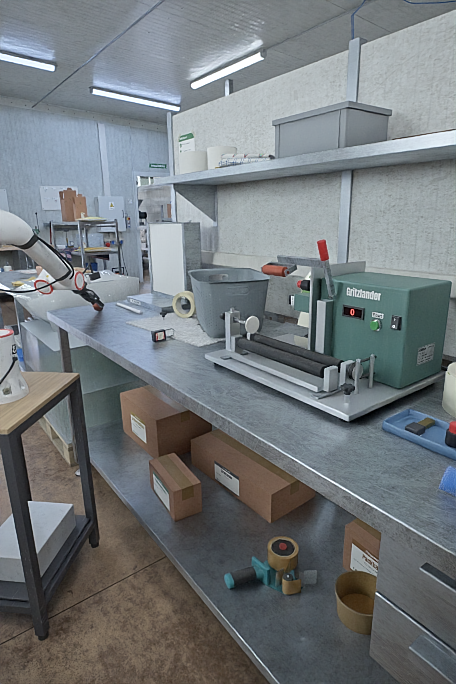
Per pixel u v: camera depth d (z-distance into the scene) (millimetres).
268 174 1537
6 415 1278
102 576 1663
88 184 7957
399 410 980
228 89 5829
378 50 1285
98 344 1561
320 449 824
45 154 7422
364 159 1149
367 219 1420
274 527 1564
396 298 977
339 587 1253
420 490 698
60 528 1599
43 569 1487
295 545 1401
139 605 1537
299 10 3943
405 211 1309
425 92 1199
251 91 1738
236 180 1783
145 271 10791
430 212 1249
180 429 2010
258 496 1610
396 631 719
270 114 1678
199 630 1440
